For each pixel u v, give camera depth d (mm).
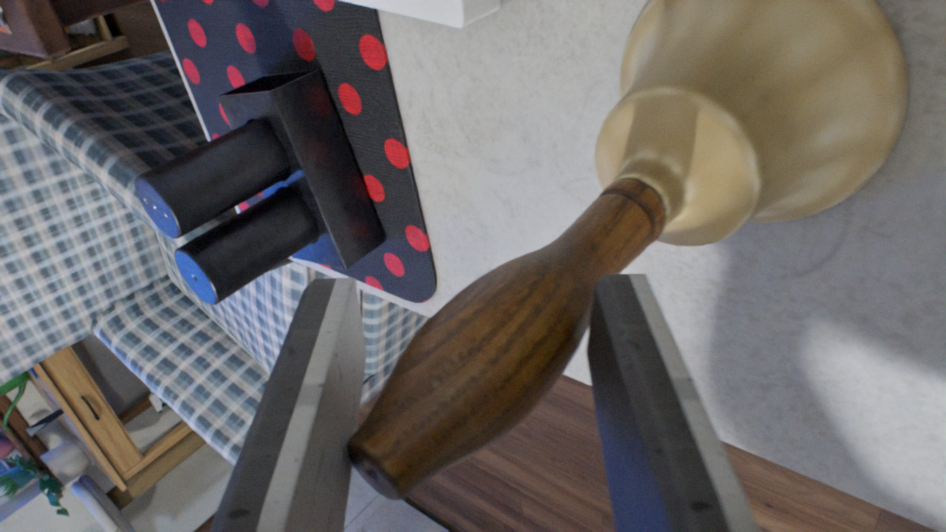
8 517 2593
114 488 2685
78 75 1071
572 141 252
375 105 311
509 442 1965
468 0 222
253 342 1346
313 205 335
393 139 316
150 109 1038
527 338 116
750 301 239
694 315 260
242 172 310
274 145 321
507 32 244
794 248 217
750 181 156
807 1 167
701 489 77
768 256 225
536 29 236
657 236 154
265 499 76
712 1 178
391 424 107
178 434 2652
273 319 1202
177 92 1083
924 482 233
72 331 1485
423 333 118
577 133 249
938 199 182
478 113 275
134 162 918
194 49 390
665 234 176
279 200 336
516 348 115
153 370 1472
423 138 306
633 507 91
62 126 956
